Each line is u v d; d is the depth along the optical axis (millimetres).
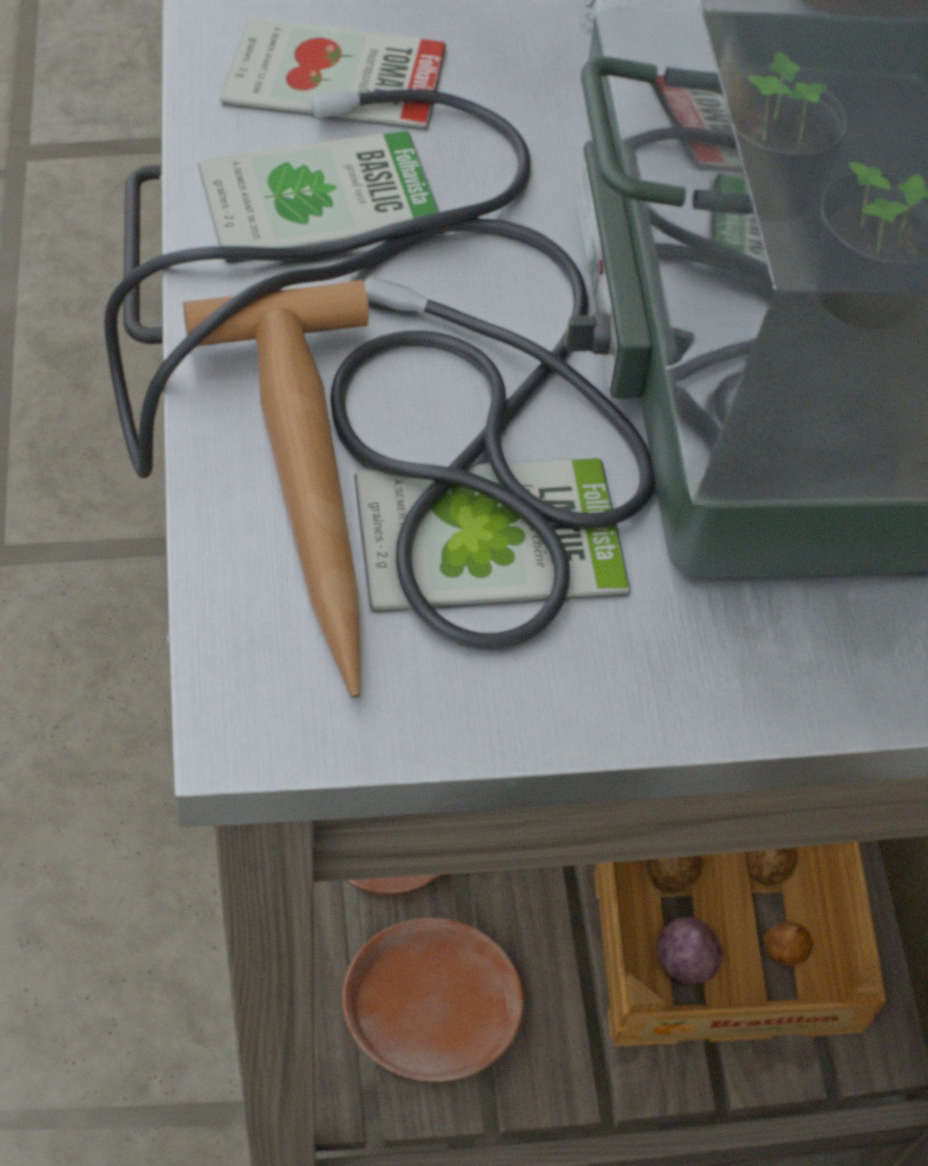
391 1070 1383
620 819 929
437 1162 1382
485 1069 1641
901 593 893
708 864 1518
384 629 862
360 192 1019
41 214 2216
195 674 841
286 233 997
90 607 1895
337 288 942
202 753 818
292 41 1093
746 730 843
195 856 1741
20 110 2326
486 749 829
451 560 880
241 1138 1587
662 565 893
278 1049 1080
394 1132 1375
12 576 1910
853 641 875
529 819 918
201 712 830
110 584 1913
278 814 827
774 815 946
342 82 1073
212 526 889
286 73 1075
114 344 1025
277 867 890
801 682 860
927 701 859
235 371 945
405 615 867
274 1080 1122
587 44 1117
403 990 1439
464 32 1115
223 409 930
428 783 819
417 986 1442
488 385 951
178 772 811
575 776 828
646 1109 1399
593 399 940
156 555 1939
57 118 2319
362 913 1480
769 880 1488
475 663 854
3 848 1730
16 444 2010
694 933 1423
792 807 941
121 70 2380
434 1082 1401
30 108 2329
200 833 1755
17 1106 1585
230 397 935
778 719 848
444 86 1084
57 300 2136
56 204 2228
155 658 1865
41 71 2372
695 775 840
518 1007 1420
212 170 1023
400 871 949
